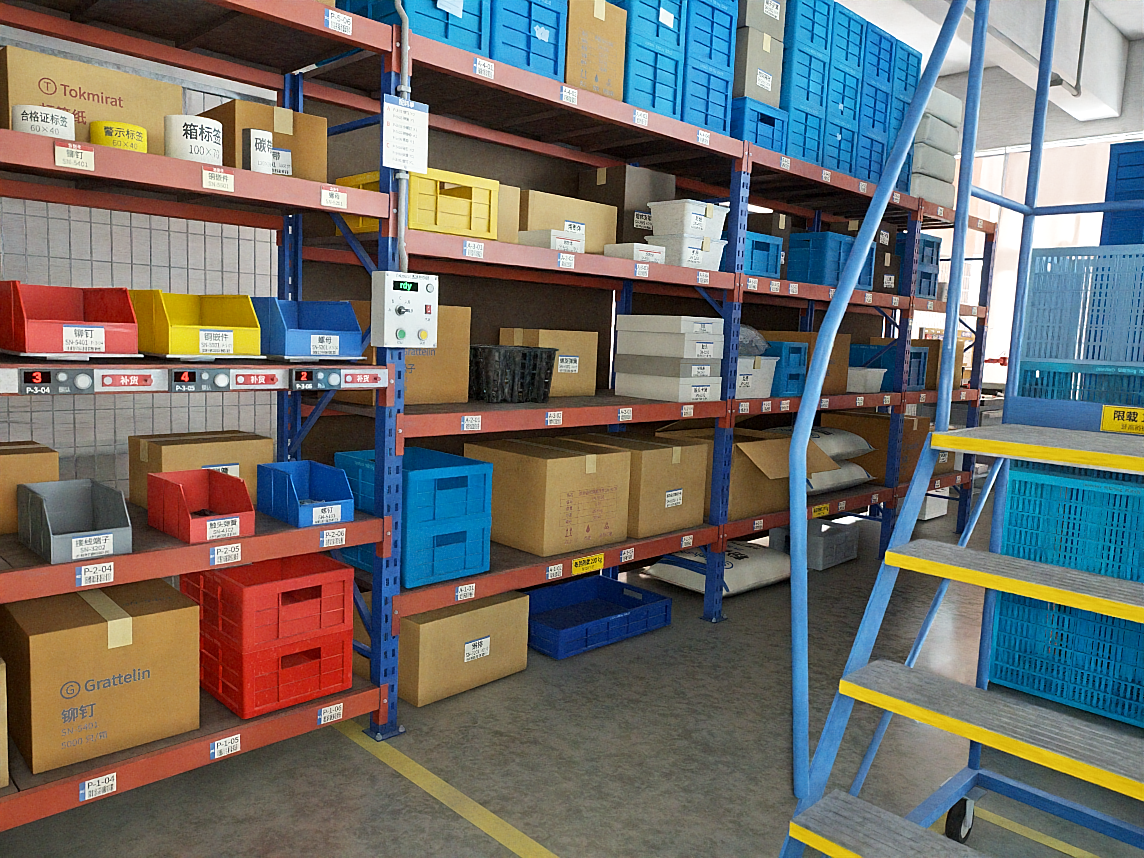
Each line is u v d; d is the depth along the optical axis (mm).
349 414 2785
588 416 2759
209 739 1989
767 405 3493
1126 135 6078
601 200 3290
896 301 4201
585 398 3108
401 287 2134
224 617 2137
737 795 2107
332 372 2056
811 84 3553
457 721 2435
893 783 2199
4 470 1929
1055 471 2784
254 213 2493
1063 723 1310
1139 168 3219
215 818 1920
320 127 2232
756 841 1919
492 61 2338
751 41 3259
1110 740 1257
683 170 3747
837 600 3734
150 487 2064
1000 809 2100
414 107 2152
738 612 3510
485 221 2426
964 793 1905
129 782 1872
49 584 1719
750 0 3239
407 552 2362
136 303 1999
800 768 1375
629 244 2901
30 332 1686
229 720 2084
